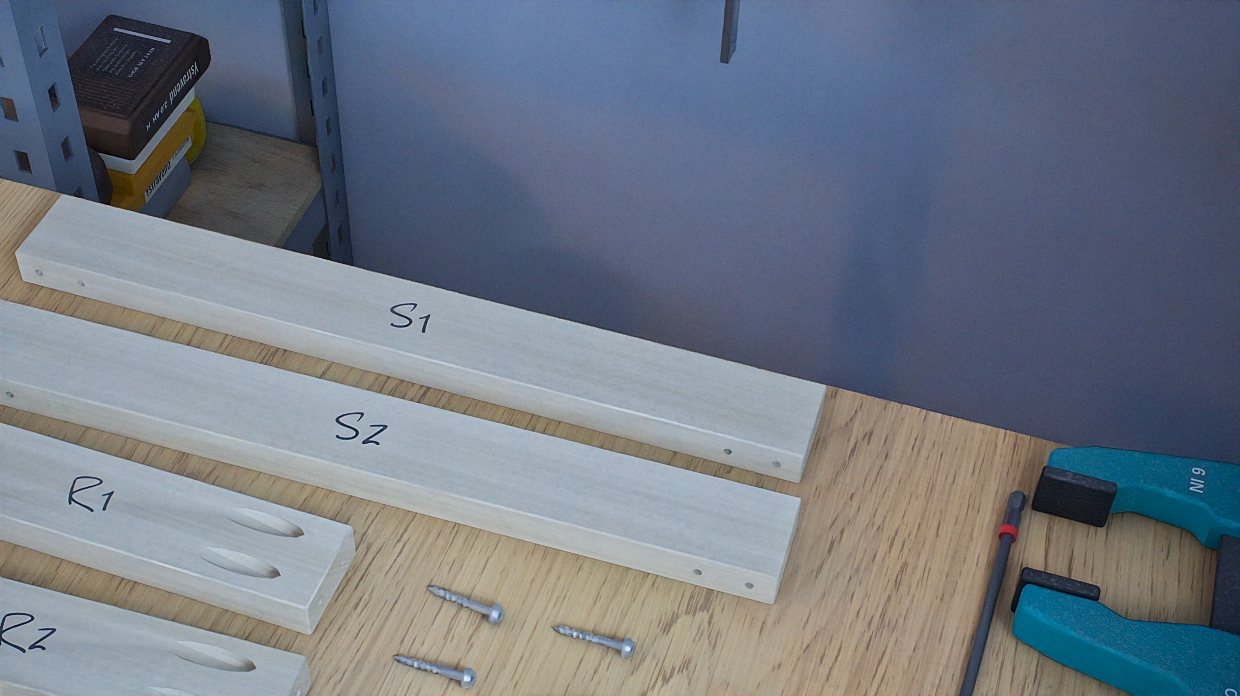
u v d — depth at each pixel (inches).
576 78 52.75
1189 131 47.66
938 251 53.11
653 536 29.47
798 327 57.00
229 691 27.17
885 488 31.31
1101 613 28.50
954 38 47.88
